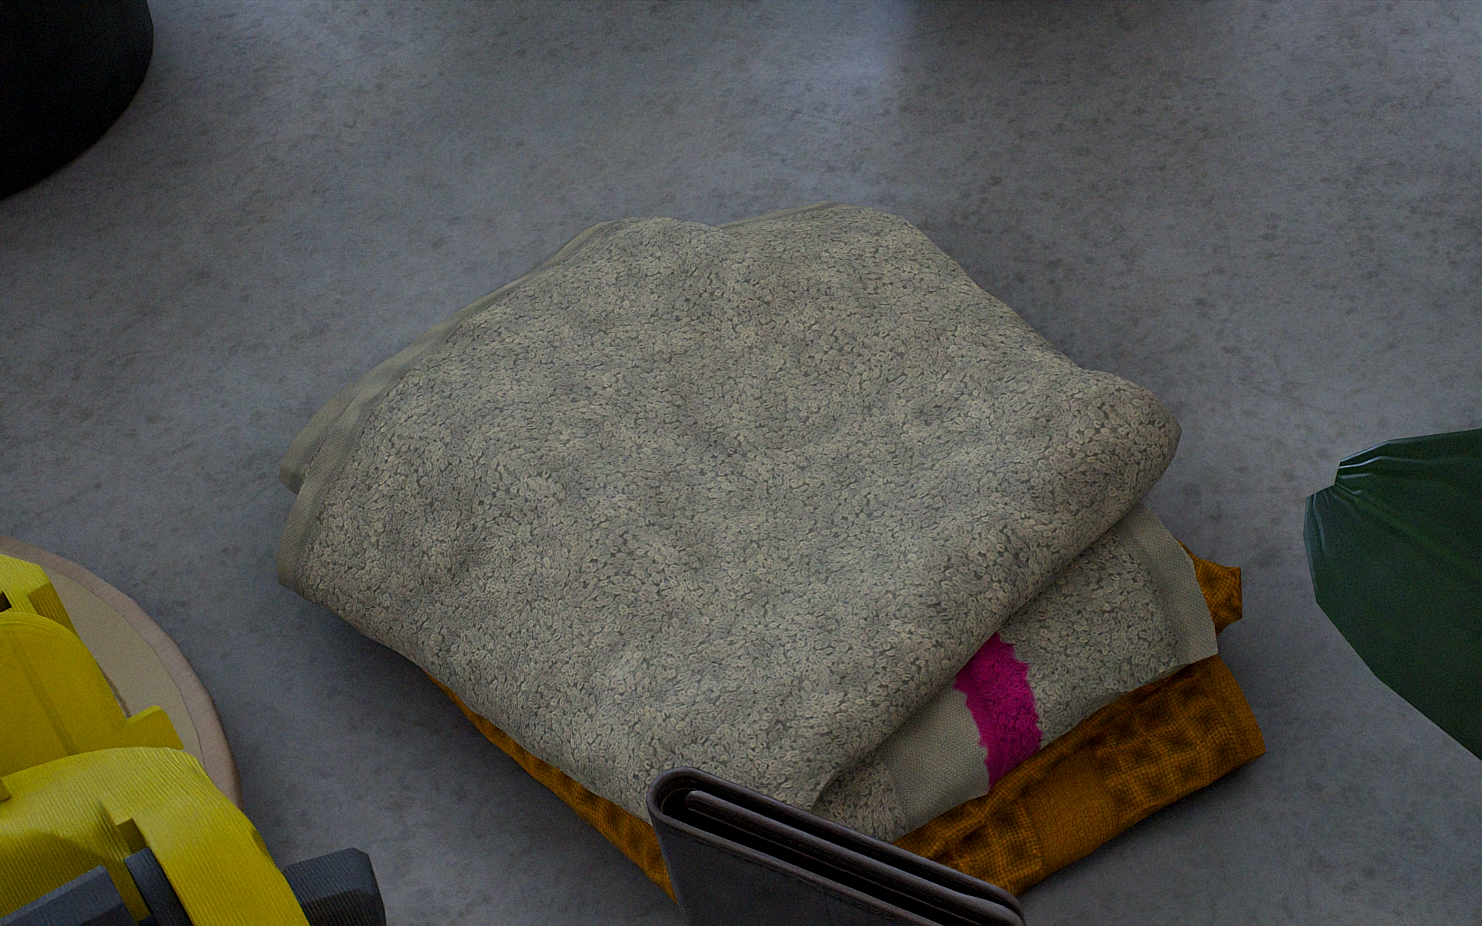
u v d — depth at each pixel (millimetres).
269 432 870
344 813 775
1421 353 816
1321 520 587
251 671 812
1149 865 724
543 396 772
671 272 802
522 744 740
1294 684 751
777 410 762
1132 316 843
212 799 301
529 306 805
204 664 816
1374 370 815
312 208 931
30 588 375
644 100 938
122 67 968
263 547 841
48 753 362
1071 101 905
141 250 931
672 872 635
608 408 768
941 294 800
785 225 833
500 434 764
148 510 858
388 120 952
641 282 802
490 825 765
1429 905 704
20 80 933
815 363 770
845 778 707
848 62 933
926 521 724
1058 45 922
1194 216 864
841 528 732
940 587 709
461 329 807
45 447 881
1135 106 899
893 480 739
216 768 756
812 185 900
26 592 374
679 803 634
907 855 606
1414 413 802
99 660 785
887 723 698
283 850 770
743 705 698
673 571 730
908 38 936
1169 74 905
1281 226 856
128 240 935
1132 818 725
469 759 780
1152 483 737
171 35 999
